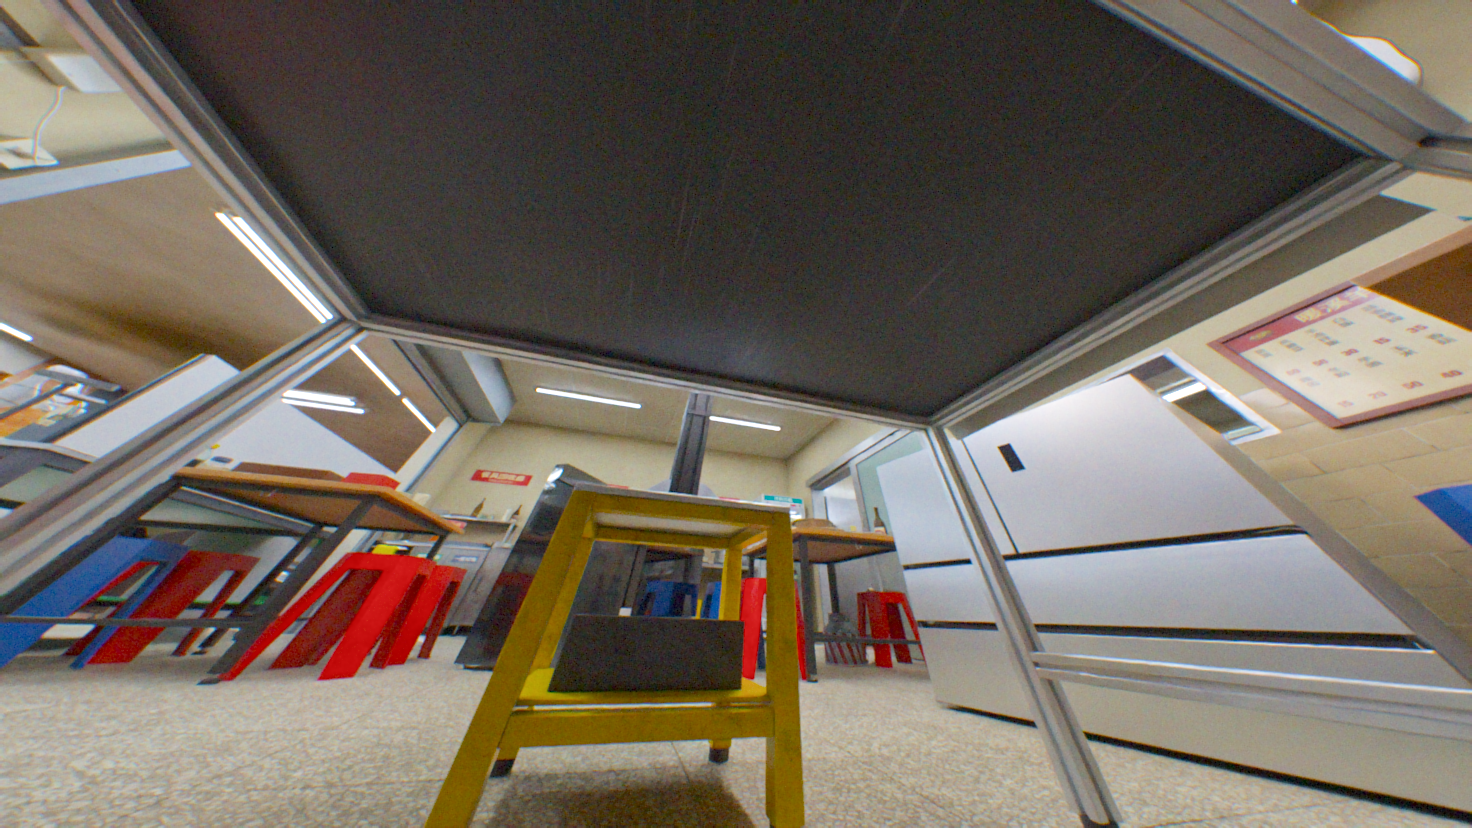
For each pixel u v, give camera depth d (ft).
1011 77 1.056
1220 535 2.538
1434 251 1.307
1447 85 3.703
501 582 5.203
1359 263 3.912
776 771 1.317
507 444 15.127
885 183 1.322
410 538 11.825
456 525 6.803
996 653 3.191
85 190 7.482
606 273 1.714
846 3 0.940
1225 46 0.918
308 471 4.457
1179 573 2.509
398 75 1.098
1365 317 3.764
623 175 1.327
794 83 1.084
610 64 1.060
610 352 2.234
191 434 1.371
